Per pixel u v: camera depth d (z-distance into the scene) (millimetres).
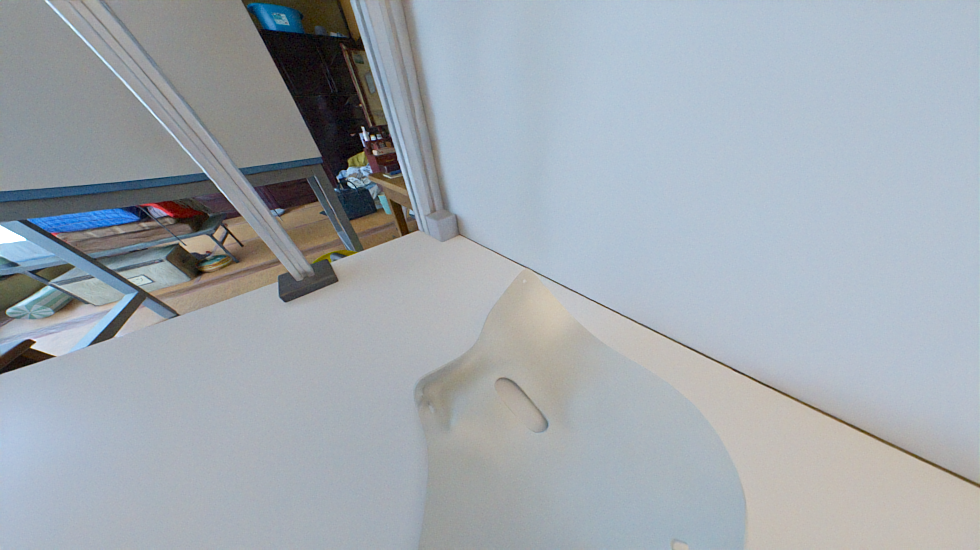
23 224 1043
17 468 149
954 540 95
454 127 251
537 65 155
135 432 156
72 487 136
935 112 77
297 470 127
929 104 77
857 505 101
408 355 181
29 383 201
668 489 87
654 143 126
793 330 120
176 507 122
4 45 549
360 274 290
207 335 225
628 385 126
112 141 648
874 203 89
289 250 250
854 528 97
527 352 162
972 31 71
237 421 153
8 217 631
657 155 128
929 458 111
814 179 95
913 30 75
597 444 112
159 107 169
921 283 91
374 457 127
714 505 79
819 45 84
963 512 100
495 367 142
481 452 122
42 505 132
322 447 134
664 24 106
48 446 157
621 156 141
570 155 165
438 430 128
